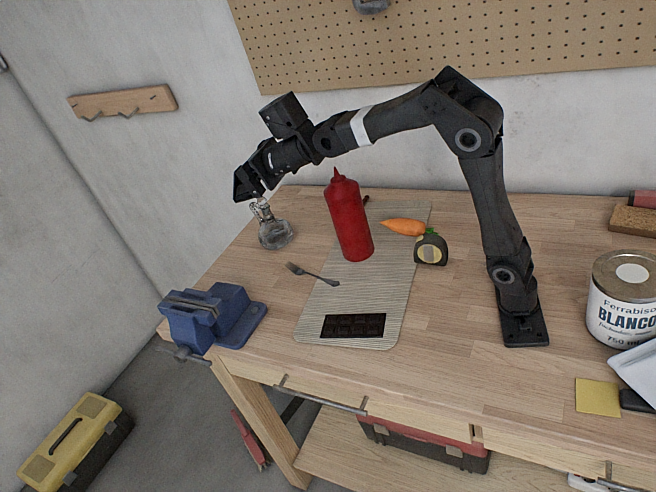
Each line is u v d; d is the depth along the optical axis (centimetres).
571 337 79.4
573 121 98.5
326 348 91.8
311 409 186.6
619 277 70.8
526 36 90.3
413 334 88.9
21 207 182.7
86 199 206.6
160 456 187.5
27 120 181.5
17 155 179.6
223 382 125.0
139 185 187.2
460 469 135.3
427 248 98.6
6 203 177.7
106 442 190.1
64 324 202.9
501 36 92.2
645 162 97.5
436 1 93.2
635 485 75.0
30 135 183.1
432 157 119.5
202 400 204.4
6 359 182.8
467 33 94.6
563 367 75.5
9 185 178.1
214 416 196.1
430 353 84.5
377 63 107.5
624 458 64.6
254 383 129.1
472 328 86.4
